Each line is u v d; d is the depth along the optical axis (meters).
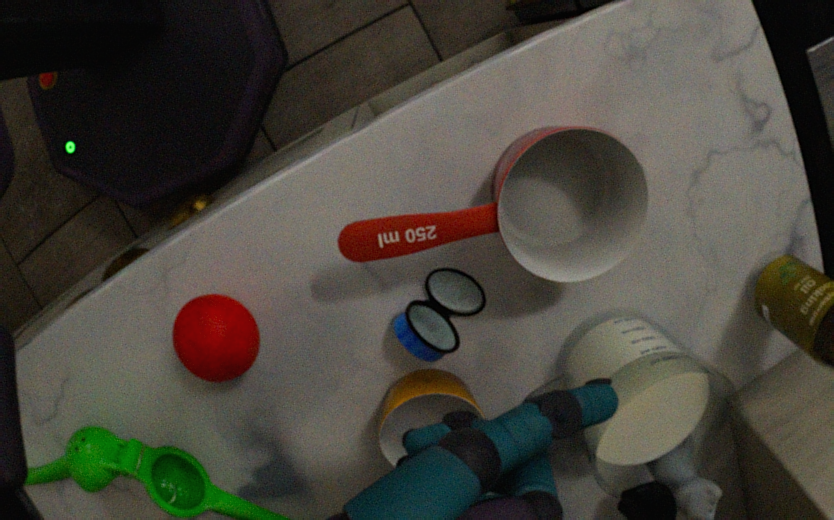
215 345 0.332
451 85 0.348
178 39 0.899
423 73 1.083
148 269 0.363
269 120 1.212
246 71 0.935
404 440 0.217
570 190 0.374
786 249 0.413
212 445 0.414
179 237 0.360
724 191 0.390
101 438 0.368
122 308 0.370
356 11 1.156
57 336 0.371
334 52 1.181
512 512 0.157
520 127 0.361
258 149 1.229
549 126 0.352
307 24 1.154
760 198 0.395
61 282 1.268
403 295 0.389
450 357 0.408
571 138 0.363
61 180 1.186
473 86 0.349
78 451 0.350
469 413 0.226
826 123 0.375
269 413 0.409
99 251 1.257
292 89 1.196
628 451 0.368
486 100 0.353
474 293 0.386
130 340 0.379
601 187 0.376
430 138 0.357
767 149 0.383
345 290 0.383
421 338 0.361
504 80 0.350
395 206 0.369
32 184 1.176
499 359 0.413
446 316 0.393
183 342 0.333
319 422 0.415
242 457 0.420
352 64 1.194
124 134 0.940
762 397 0.426
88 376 0.384
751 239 0.406
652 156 0.376
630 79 0.357
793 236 0.410
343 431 0.420
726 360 0.440
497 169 0.350
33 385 0.382
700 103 0.367
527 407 0.186
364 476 0.436
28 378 0.380
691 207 0.391
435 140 0.358
